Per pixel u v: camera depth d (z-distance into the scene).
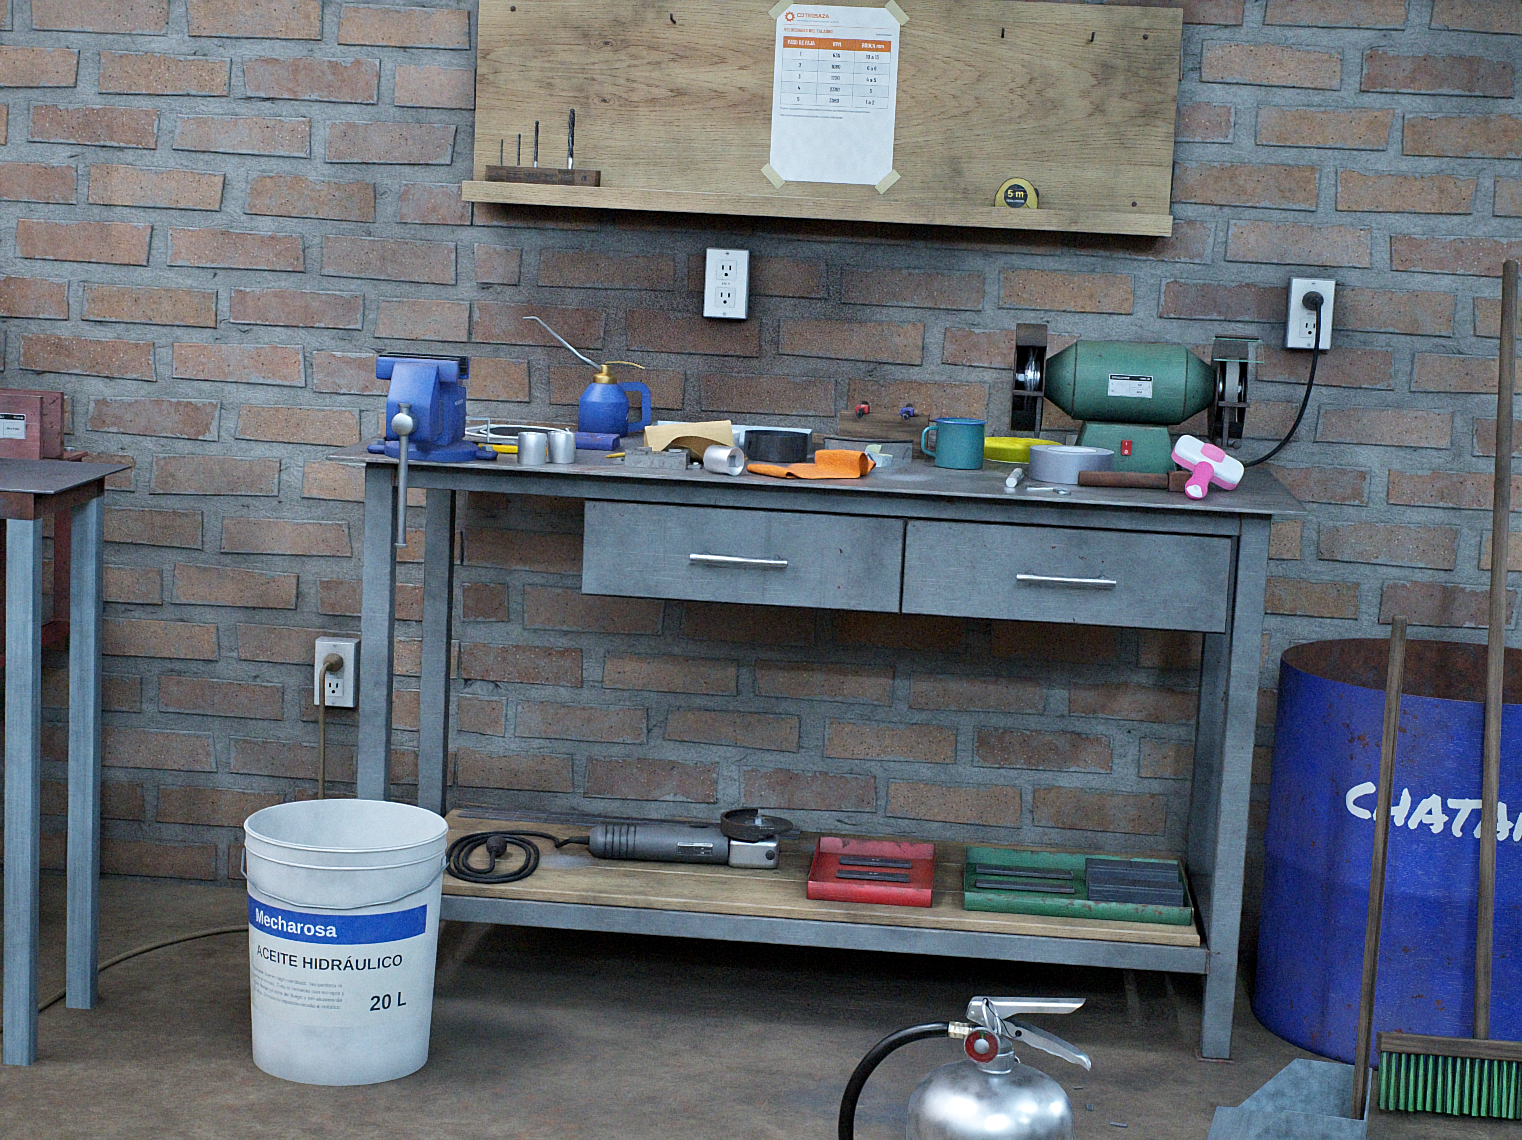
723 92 4.618
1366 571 4.676
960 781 4.791
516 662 4.824
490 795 4.867
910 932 4.234
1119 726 4.752
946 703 4.769
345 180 4.726
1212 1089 4.092
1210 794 4.641
